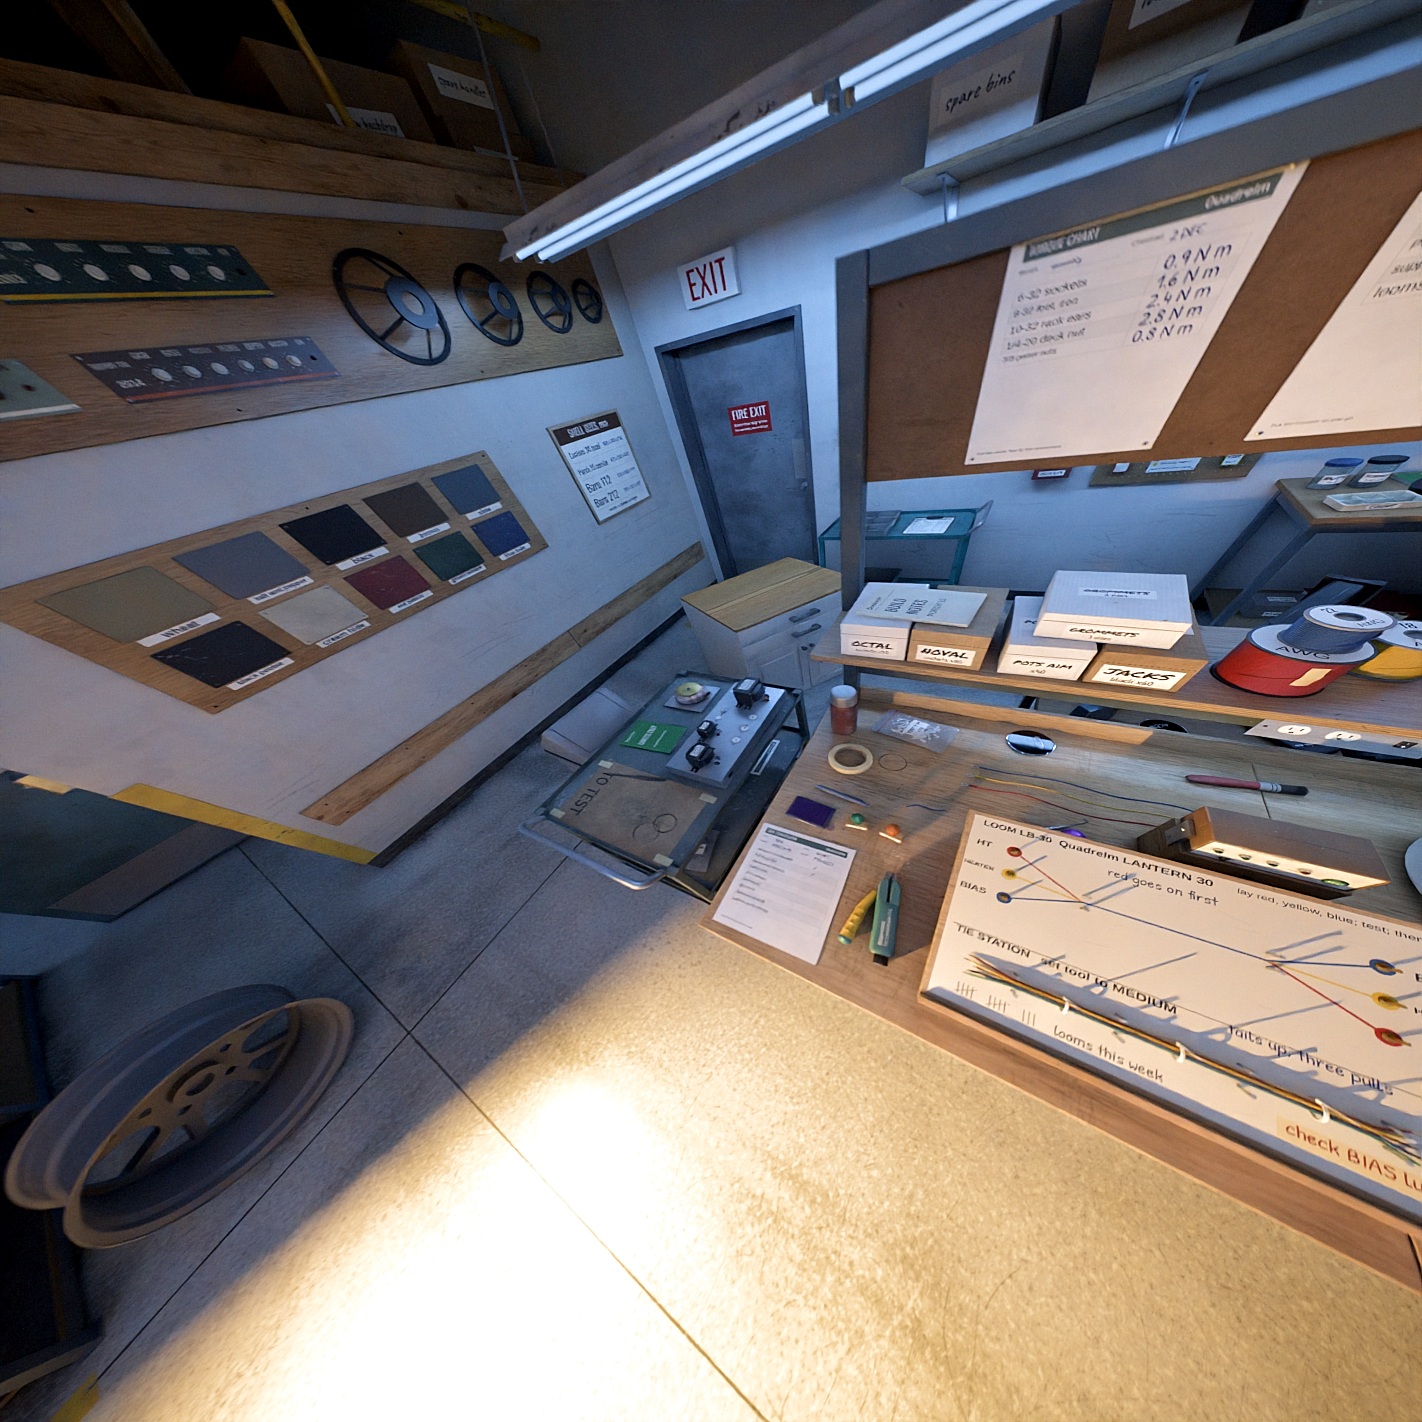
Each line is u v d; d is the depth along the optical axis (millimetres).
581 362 2231
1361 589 901
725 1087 1226
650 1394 877
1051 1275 895
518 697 2499
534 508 2251
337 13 1900
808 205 1792
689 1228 1037
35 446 1069
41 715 1192
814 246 1885
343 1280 1078
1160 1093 540
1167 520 2177
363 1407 929
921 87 1459
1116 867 672
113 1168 1354
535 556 2335
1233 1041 543
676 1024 1368
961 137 1342
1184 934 608
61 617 1168
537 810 1237
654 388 2704
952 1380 828
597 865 1000
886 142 1581
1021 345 517
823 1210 1019
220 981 1795
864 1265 949
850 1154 1081
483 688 2279
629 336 2443
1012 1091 1113
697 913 1635
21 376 1029
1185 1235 902
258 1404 958
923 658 765
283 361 1369
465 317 1748
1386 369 425
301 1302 1063
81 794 1936
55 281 1031
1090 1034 587
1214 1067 530
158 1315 1091
